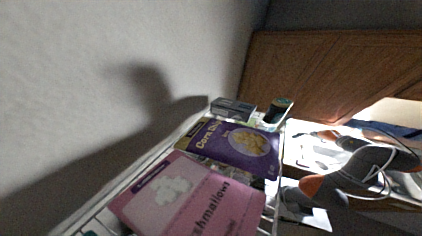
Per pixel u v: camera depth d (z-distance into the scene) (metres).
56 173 0.187
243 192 0.226
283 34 0.690
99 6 0.153
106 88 0.197
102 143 0.229
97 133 0.214
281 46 0.726
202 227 0.176
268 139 0.380
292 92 0.902
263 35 0.716
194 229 0.174
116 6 0.167
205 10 0.319
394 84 0.651
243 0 0.477
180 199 0.202
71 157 0.195
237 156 0.324
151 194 0.214
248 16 0.589
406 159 0.511
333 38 0.612
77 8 0.139
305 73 0.777
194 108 0.498
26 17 0.116
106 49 0.177
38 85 0.138
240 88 1.078
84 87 0.173
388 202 1.039
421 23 0.637
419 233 1.216
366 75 0.673
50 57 0.137
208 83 0.514
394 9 0.638
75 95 0.168
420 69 0.576
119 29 0.180
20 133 0.141
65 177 0.199
